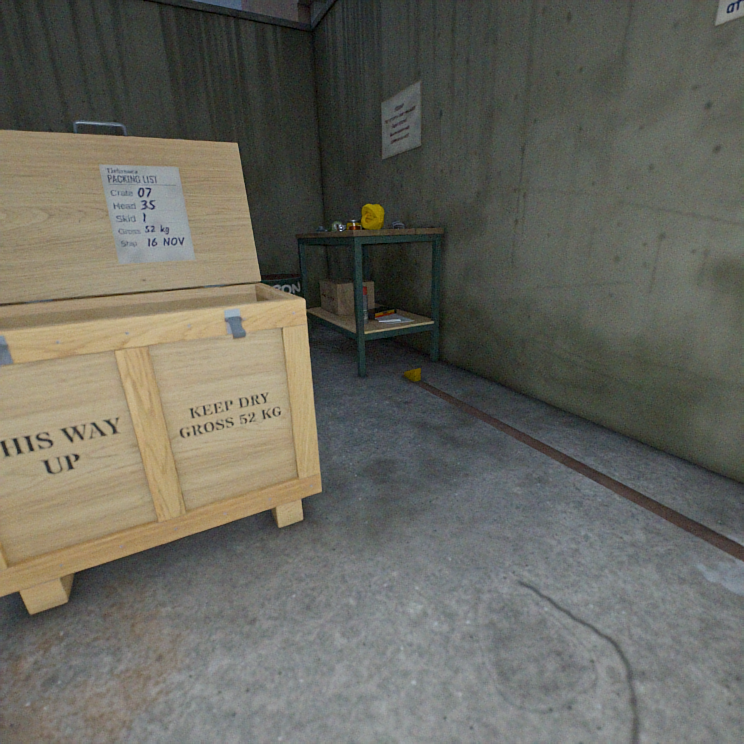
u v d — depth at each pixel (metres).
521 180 1.649
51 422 0.754
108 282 1.083
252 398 0.931
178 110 2.851
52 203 1.019
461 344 2.194
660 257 1.242
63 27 2.448
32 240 1.004
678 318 1.229
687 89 1.099
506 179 1.717
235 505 0.969
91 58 2.552
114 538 0.853
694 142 1.109
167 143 1.132
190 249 1.171
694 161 1.117
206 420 0.895
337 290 2.461
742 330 1.092
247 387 0.918
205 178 1.181
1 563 0.763
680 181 1.157
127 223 1.096
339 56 2.799
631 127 1.245
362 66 2.559
